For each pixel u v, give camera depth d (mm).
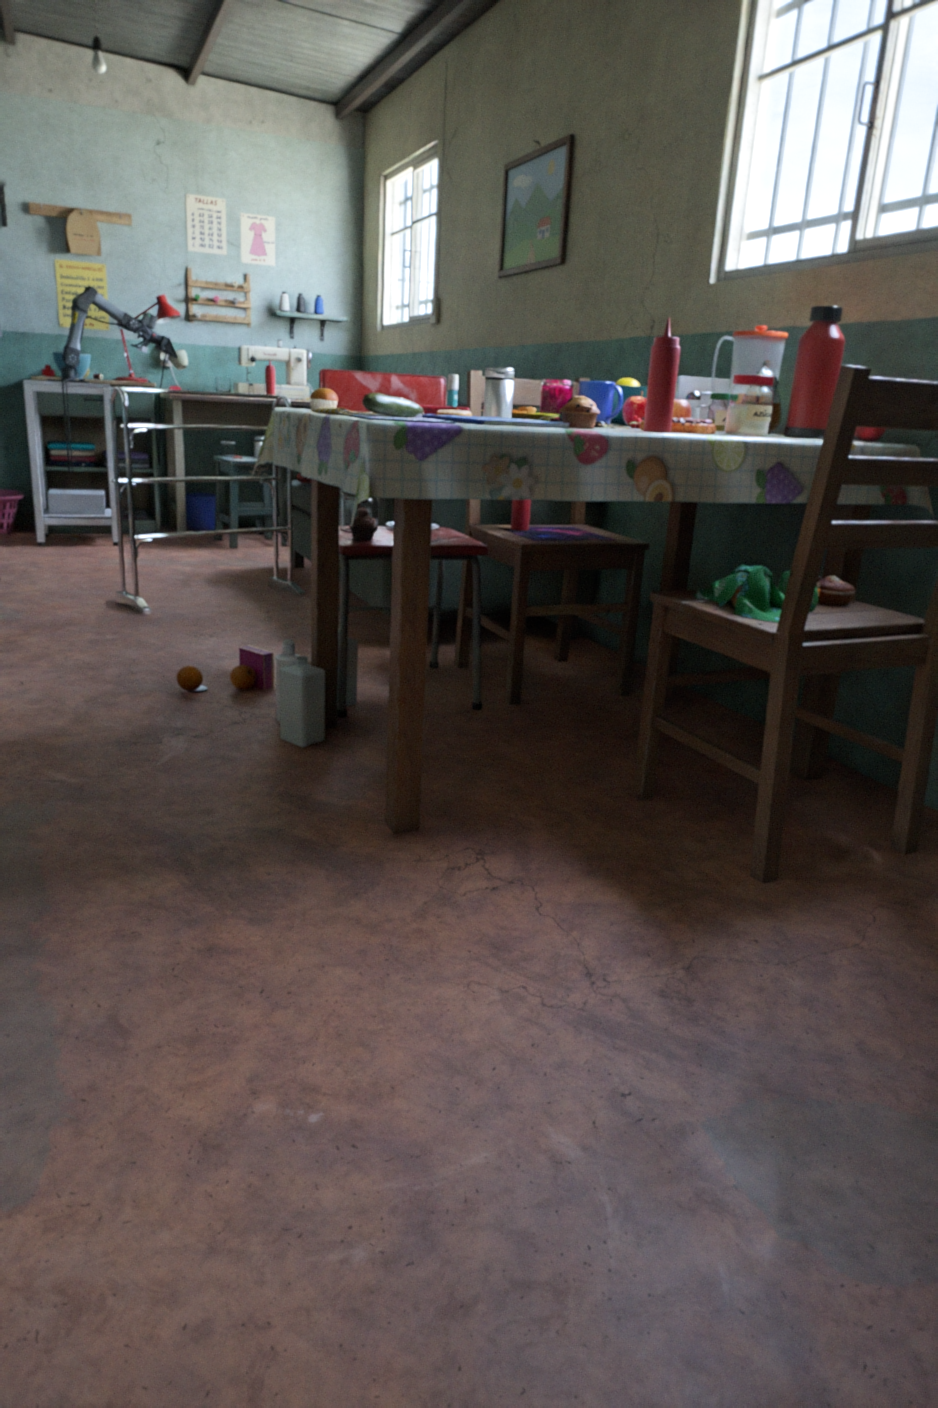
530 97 3529
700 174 2655
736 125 2550
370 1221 962
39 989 1295
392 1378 809
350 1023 1262
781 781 1656
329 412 1805
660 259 2853
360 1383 803
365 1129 1082
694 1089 1175
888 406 1481
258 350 5155
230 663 2871
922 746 1791
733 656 1728
